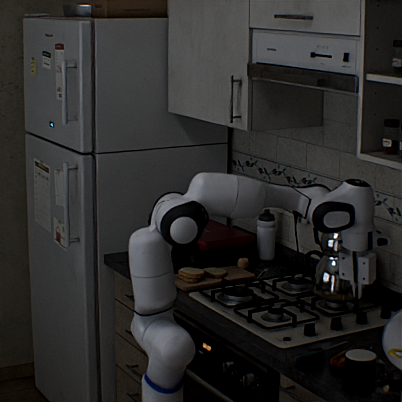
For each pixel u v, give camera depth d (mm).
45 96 3877
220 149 3885
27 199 4221
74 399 3944
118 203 3695
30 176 4150
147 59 3638
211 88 3382
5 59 4282
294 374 2554
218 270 3366
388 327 2485
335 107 3278
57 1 4354
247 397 2790
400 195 3016
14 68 4313
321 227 2343
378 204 3121
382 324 2881
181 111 3603
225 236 3521
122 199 3701
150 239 2273
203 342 3006
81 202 3625
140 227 3766
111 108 3601
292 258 3583
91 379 3785
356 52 2651
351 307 3035
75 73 3554
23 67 4335
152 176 3749
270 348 2704
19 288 4539
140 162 3710
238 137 3880
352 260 2425
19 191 4444
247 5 3112
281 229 3662
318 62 2818
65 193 3612
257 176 3780
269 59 3053
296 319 2857
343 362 2540
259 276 3401
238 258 3518
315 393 2470
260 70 3067
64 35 3622
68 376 3978
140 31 3599
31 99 4042
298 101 3279
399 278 3058
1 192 4399
